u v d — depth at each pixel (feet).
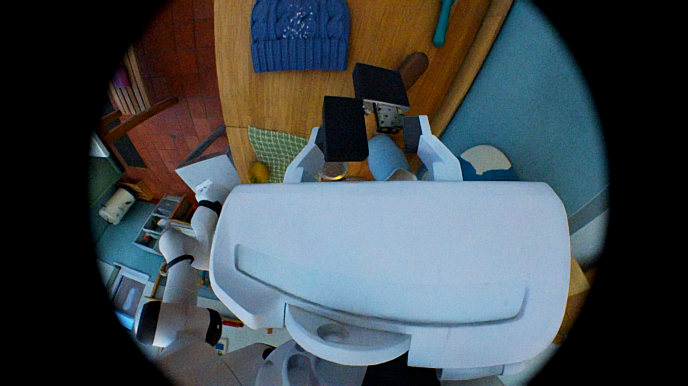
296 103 1.130
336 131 0.240
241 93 0.961
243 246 0.237
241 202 0.265
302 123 1.275
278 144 1.391
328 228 0.191
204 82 2.520
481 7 0.517
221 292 0.174
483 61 0.736
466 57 0.848
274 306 0.164
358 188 0.199
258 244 0.218
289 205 0.222
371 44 0.840
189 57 1.935
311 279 0.181
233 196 0.280
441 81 1.052
